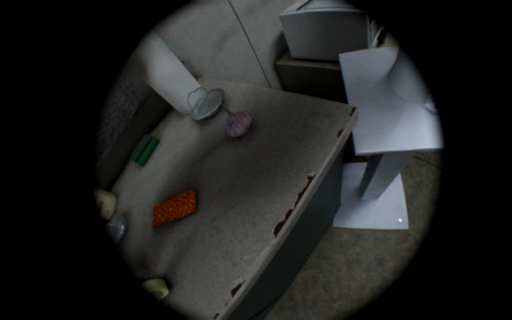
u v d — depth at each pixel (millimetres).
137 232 328
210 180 310
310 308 807
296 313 819
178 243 270
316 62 732
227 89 451
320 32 594
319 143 254
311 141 262
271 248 210
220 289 206
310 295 844
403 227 806
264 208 239
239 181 281
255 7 635
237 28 629
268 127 315
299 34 659
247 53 722
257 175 272
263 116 336
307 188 228
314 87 838
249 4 608
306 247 591
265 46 777
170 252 268
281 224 218
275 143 289
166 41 467
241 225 241
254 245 219
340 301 769
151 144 453
